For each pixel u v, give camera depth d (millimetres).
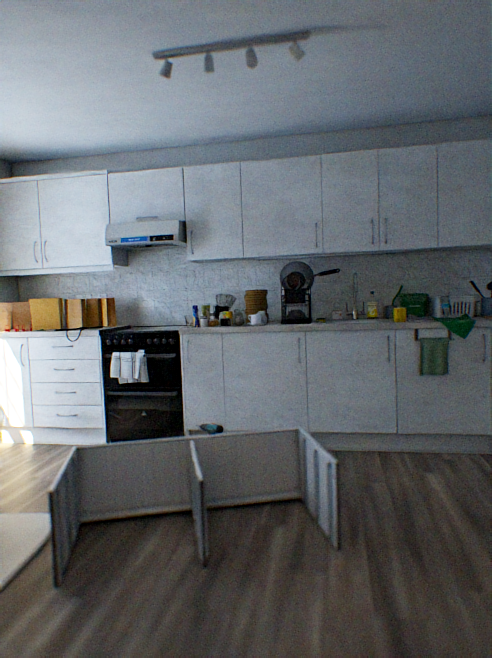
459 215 3346
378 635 1574
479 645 1513
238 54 2524
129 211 3802
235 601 1777
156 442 2505
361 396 3303
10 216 4003
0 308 3936
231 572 1964
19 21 2156
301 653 1508
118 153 4119
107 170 3823
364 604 1732
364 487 2764
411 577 1884
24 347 3769
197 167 3673
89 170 4180
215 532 2302
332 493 2132
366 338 3269
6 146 3855
